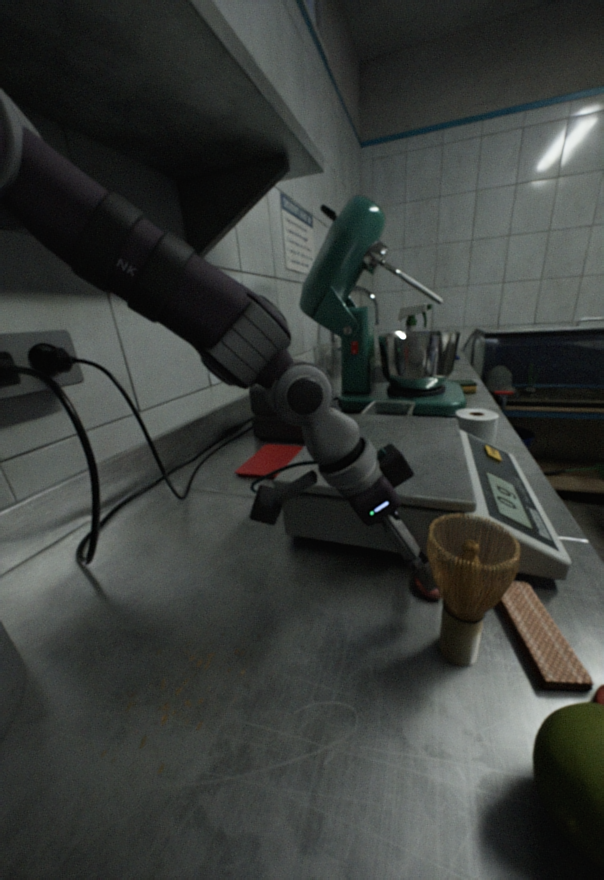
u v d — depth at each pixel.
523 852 0.161
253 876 0.159
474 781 0.186
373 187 2.030
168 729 0.219
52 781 0.197
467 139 1.816
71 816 0.183
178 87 0.361
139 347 0.545
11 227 0.162
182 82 0.354
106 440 0.498
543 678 0.226
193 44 0.307
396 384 0.839
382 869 0.159
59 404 0.431
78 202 0.144
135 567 0.368
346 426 0.220
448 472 0.351
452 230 1.981
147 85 0.355
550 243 1.859
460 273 2.046
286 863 0.162
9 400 0.379
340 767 0.195
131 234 0.154
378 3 1.501
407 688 0.234
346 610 0.298
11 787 0.196
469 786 0.184
